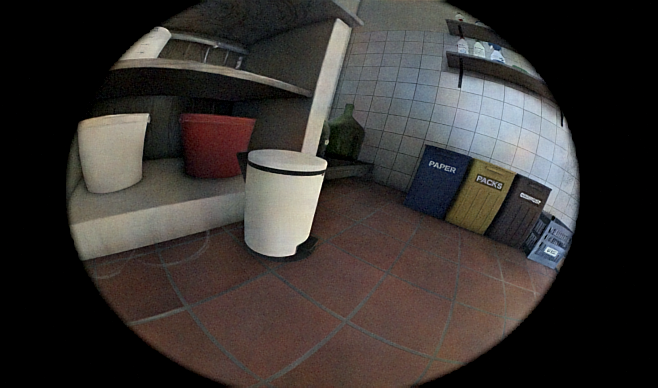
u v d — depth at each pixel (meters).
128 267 0.233
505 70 0.513
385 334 0.237
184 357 0.108
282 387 0.107
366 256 0.482
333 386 0.119
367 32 1.058
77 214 0.165
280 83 0.429
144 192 0.364
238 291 0.293
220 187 0.503
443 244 0.595
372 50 1.100
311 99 0.542
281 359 0.168
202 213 0.427
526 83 0.482
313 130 0.604
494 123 0.780
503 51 0.502
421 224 0.749
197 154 0.500
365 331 0.245
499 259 0.501
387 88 1.139
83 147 0.193
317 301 0.309
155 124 0.586
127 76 0.185
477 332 0.199
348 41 1.180
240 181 0.583
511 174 0.587
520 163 0.725
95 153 0.228
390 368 0.155
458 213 0.780
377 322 0.267
